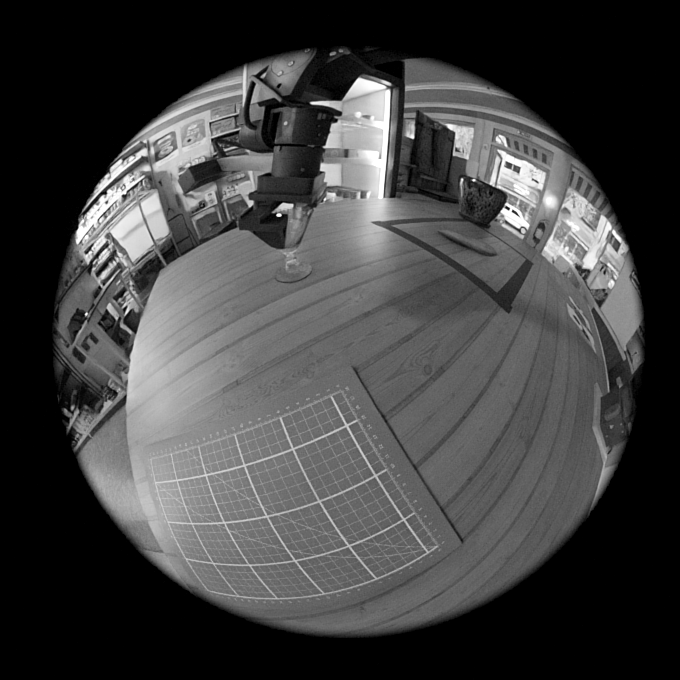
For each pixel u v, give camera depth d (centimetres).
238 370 17.1
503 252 42.4
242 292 24.6
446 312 22.6
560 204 80.4
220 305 23.0
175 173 105.7
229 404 14.9
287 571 5.6
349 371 17.3
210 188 175.5
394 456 12.7
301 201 13.7
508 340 20.1
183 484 8.8
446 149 107.7
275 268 28.0
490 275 30.4
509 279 31.0
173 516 5.8
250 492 10.2
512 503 7.9
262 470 11.6
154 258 168.3
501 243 49.1
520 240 67.4
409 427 14.4
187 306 23.4
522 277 33.4
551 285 36.0
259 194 12.5
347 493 10.9
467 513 8.8
